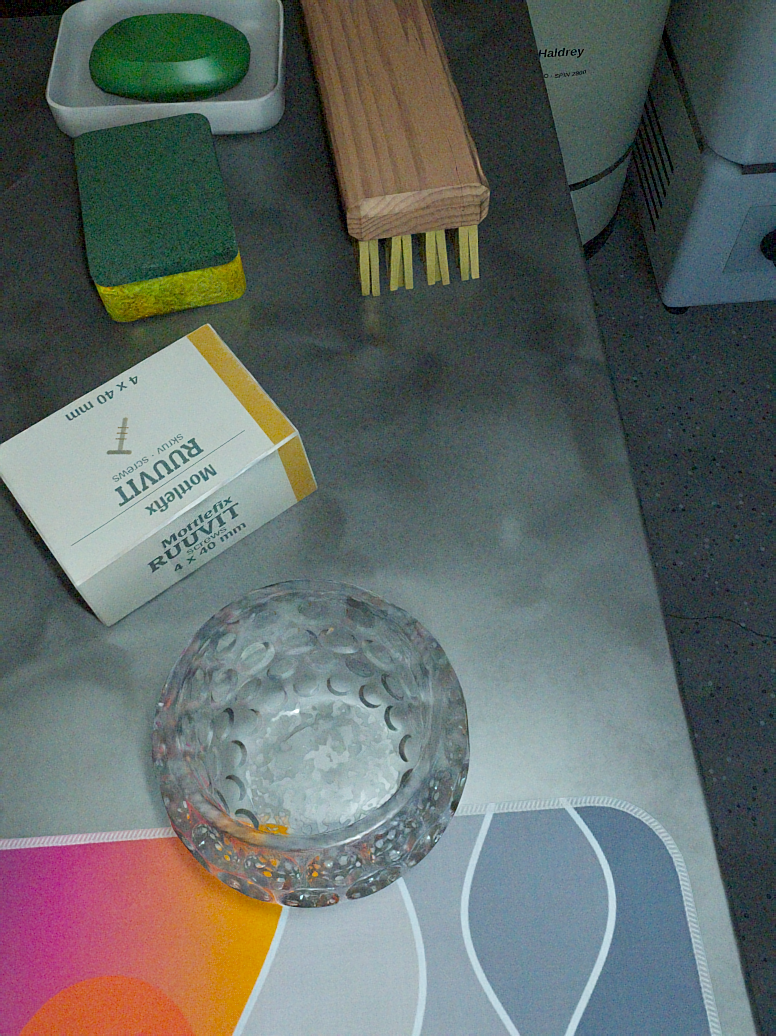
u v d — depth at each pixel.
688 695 1.178
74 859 0.319
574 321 0.429
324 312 0.435
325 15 0.457
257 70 0.514
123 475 0.345
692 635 1.217
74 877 0.316
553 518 0.380
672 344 1.446
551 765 0.333
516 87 0.509
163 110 0.477
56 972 0.302
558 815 0.322
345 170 0.408
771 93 1.101
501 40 0.528
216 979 0.300
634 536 0.376
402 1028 0.292
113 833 0.322
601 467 0.391
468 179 0.400
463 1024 0.292
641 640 0.354
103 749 0.339
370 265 0.427
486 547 0.375
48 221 0.468
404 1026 0.292
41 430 0.355
